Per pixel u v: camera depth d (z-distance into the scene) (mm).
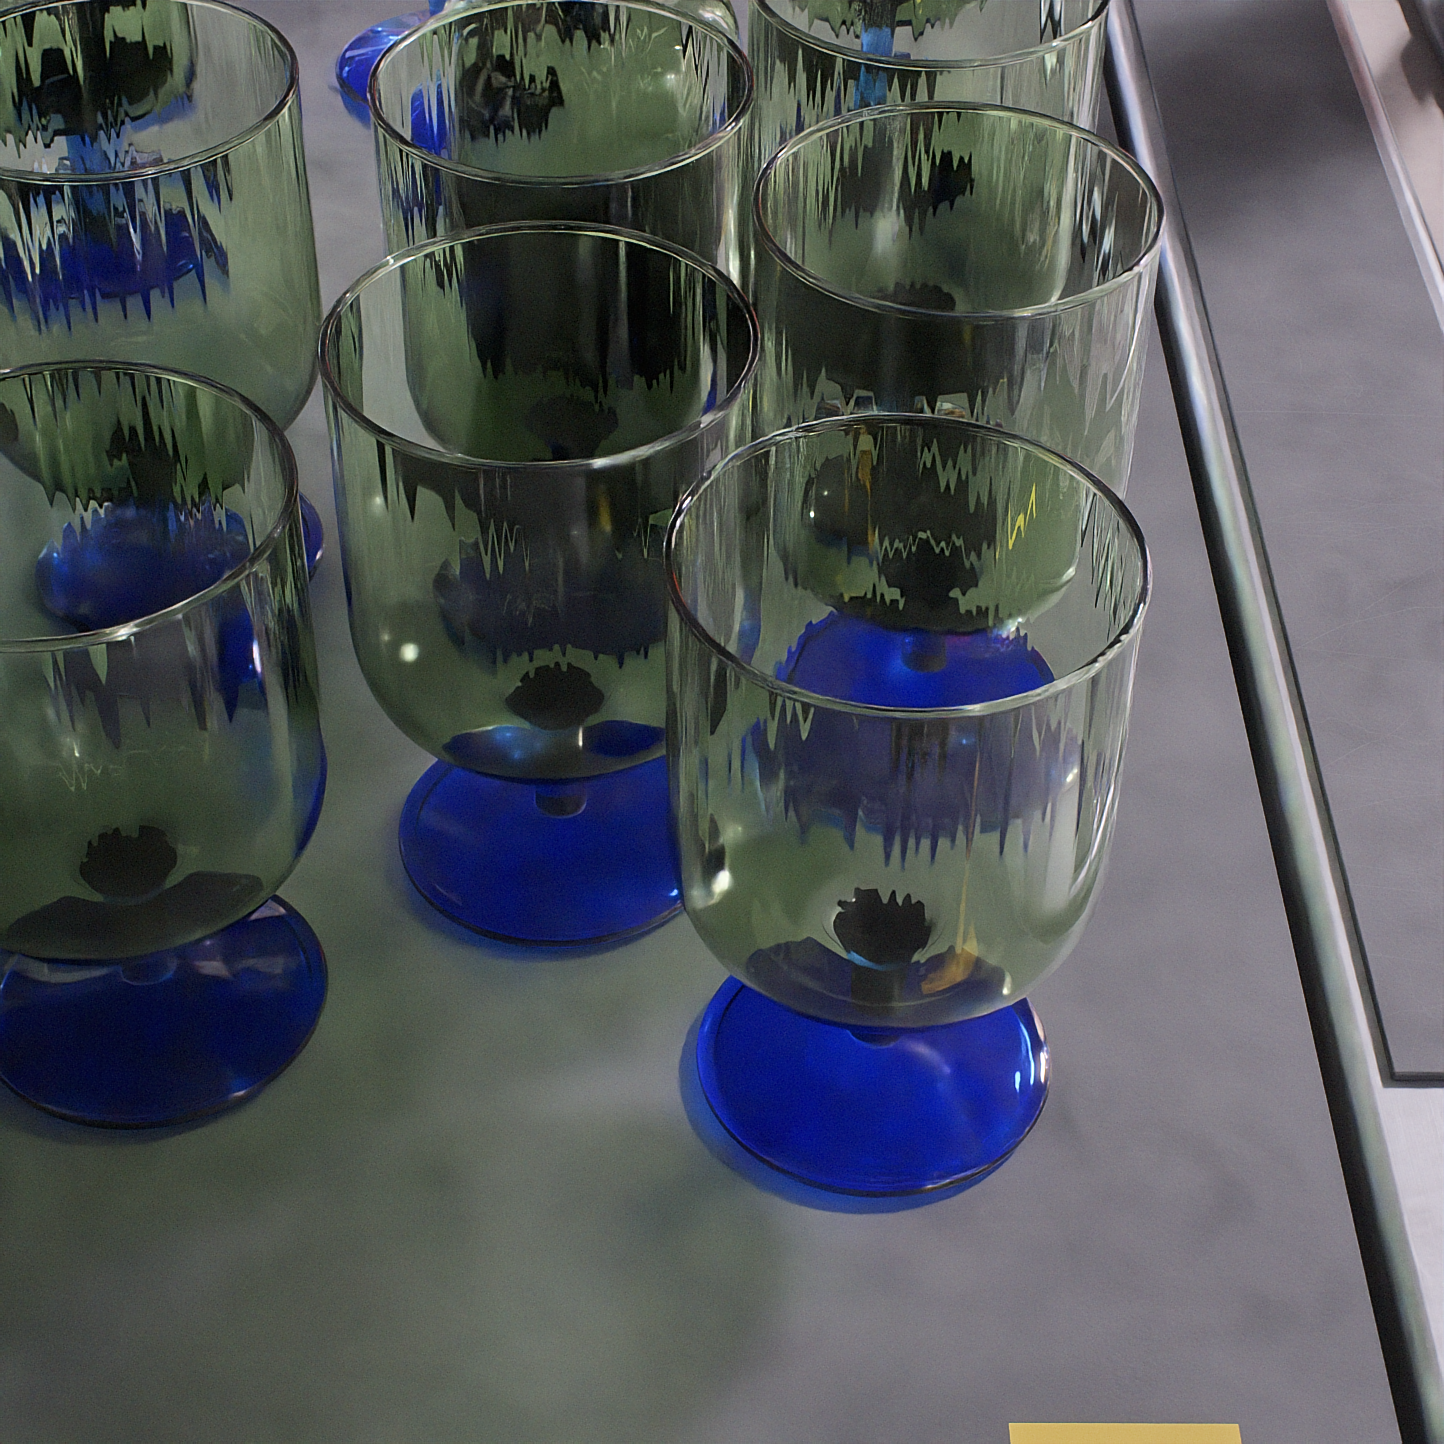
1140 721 770
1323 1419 599
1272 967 700
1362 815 731
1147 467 860
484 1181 646
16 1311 618
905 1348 612
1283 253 939
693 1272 627
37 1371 606
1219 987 695
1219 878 724
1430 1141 651
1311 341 899
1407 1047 669
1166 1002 691
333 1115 661
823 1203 642
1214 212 959
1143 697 778
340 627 799
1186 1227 638
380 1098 665
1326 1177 649
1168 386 894
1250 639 794
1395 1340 620
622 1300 621
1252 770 755
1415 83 1454
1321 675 773
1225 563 825
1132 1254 632
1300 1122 662
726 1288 624
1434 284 931
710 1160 652
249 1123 659
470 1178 647
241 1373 606
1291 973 698
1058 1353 611
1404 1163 646
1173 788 750
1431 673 774
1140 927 710
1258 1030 684
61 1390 602
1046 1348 612
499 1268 628
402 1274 626
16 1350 610
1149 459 863
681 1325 616
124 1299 621
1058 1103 666
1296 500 835
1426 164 1391
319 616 803
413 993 691
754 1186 646
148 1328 615
